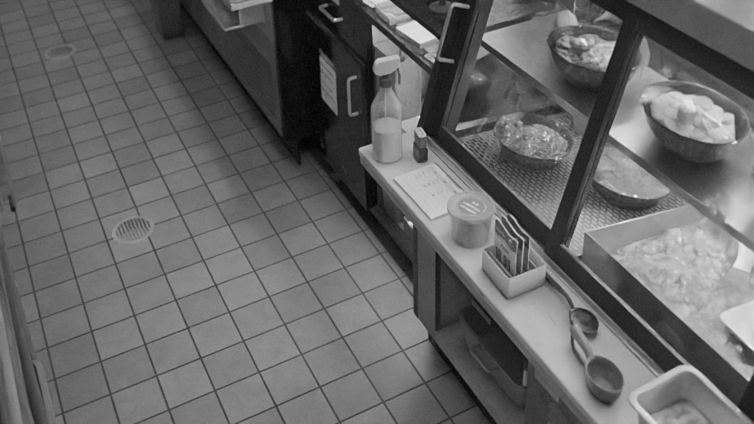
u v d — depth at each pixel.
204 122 4.148
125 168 3.854
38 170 3.866
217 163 3.860
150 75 4.554
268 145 3.964
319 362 2.879
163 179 3.774
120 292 3.193
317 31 3.417
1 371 1.512
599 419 1.669
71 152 3.976
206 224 3.505
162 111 4.247
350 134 3.353
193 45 4.821
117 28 5.038
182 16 4.878
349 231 3.436
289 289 3.174
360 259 3.296
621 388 1.669
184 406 2.748
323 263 3.285
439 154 2.469
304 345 2.944
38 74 4.611
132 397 2.785
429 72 2.658
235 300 3.136
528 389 2.262
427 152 2.387
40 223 3.549
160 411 2.735
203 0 3.767
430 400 2.733
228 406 2.742
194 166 3.847
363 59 3.113
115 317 3.086
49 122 4.202
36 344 2.991
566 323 1.881
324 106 3.547
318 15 3.422
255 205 3.597
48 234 3.488
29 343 2.696
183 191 3.696
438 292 2.670
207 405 2.748
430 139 2.520
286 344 2.951
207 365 2.886
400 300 3.106
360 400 2.743
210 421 2.696
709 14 1.659
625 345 1.846
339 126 3.443
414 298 2.822
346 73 3.242
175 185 3.734
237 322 3.045
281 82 3.611
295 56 3.592
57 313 3.113
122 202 3.647
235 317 3.066
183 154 3.929
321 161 3.844
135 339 2.995
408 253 3.154
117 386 2.824
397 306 3.082
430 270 2.656
